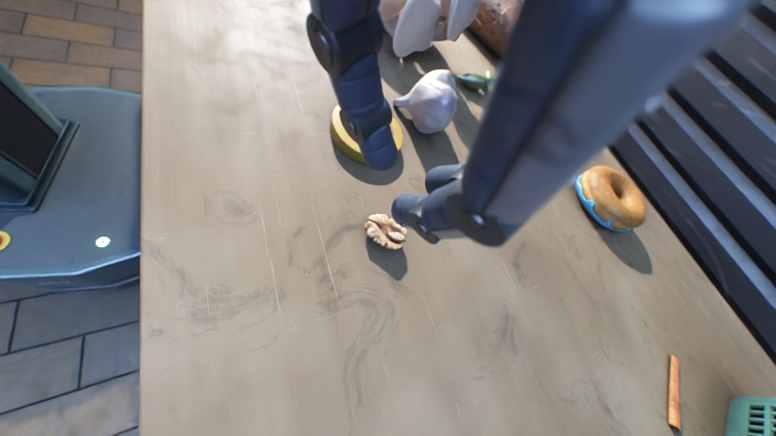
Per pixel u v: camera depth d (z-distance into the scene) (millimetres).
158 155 155
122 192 562
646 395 224
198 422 112
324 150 207
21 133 465
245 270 146
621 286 285
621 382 219
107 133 605
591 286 264
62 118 582
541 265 248
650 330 269
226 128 182
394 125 238
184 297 129
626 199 331
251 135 187
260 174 176
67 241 491
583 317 238
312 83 238
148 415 107
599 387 208
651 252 350
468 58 405
